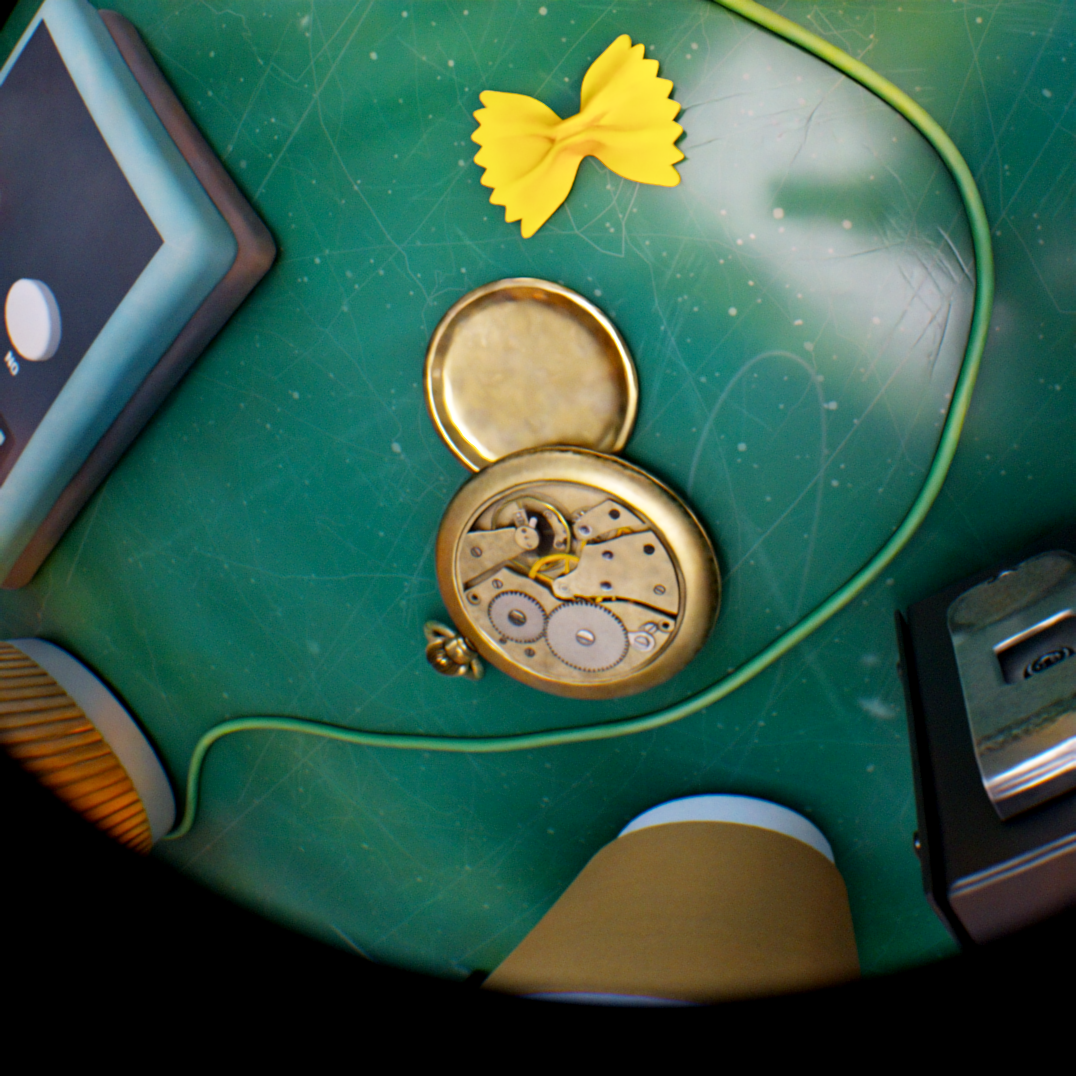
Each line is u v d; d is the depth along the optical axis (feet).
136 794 0.384
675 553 0.412
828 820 0.373
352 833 0.415
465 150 0.529
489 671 0.442
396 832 0.412
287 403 0.511
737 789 0.392
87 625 0.495
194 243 0.450
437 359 0.494
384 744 0.428
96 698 0.444
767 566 0.434
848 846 0.363
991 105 0.474
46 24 0.510
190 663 0.473
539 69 0.532
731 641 0.424
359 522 0.483
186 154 0.522
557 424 0.476
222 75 0.579
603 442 0.465
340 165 0.543
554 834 0.399
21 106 0.498
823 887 0.282
